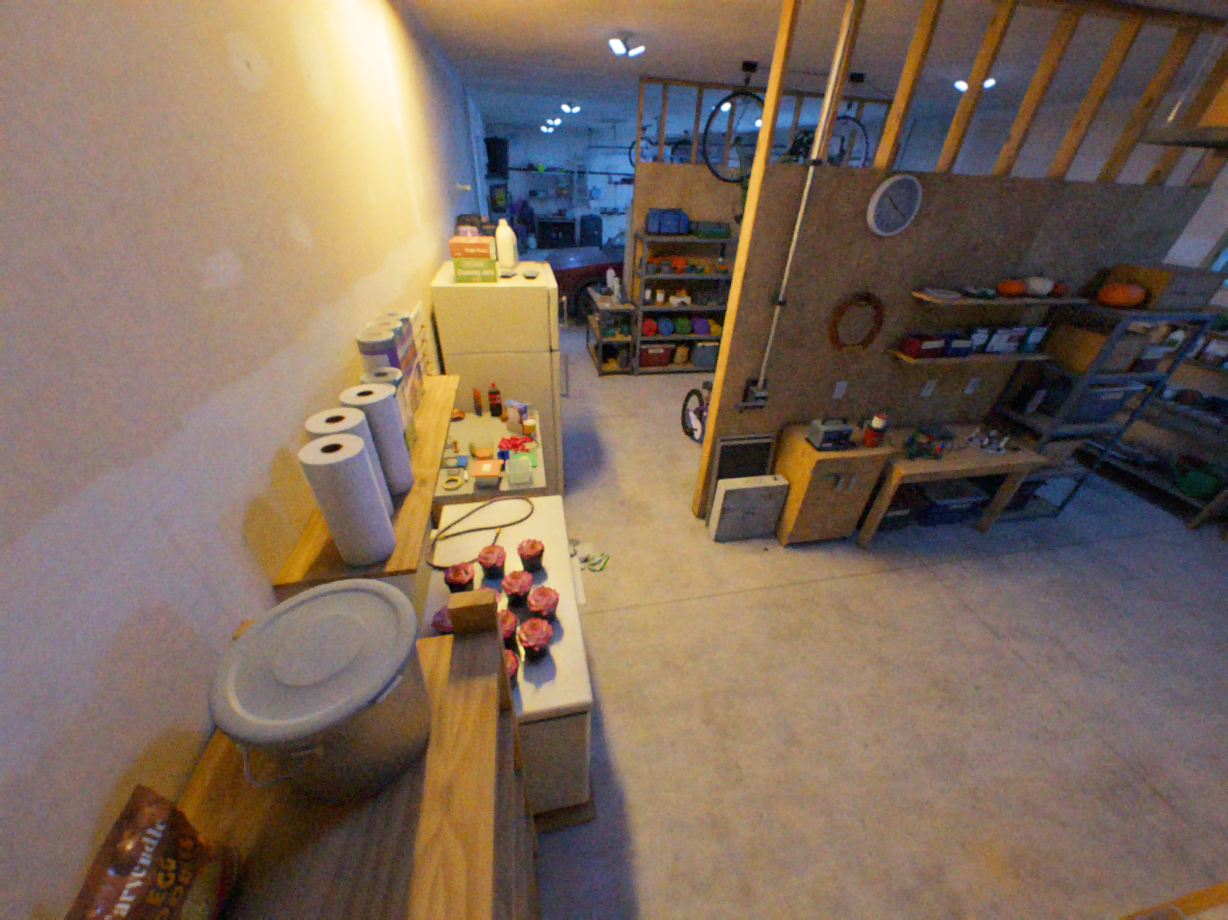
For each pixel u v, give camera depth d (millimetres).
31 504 505
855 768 2152
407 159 2500
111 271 626
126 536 618
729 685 2470
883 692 2476
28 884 474
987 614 2957
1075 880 1840
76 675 539
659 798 2014
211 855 544
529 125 12047
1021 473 3317
